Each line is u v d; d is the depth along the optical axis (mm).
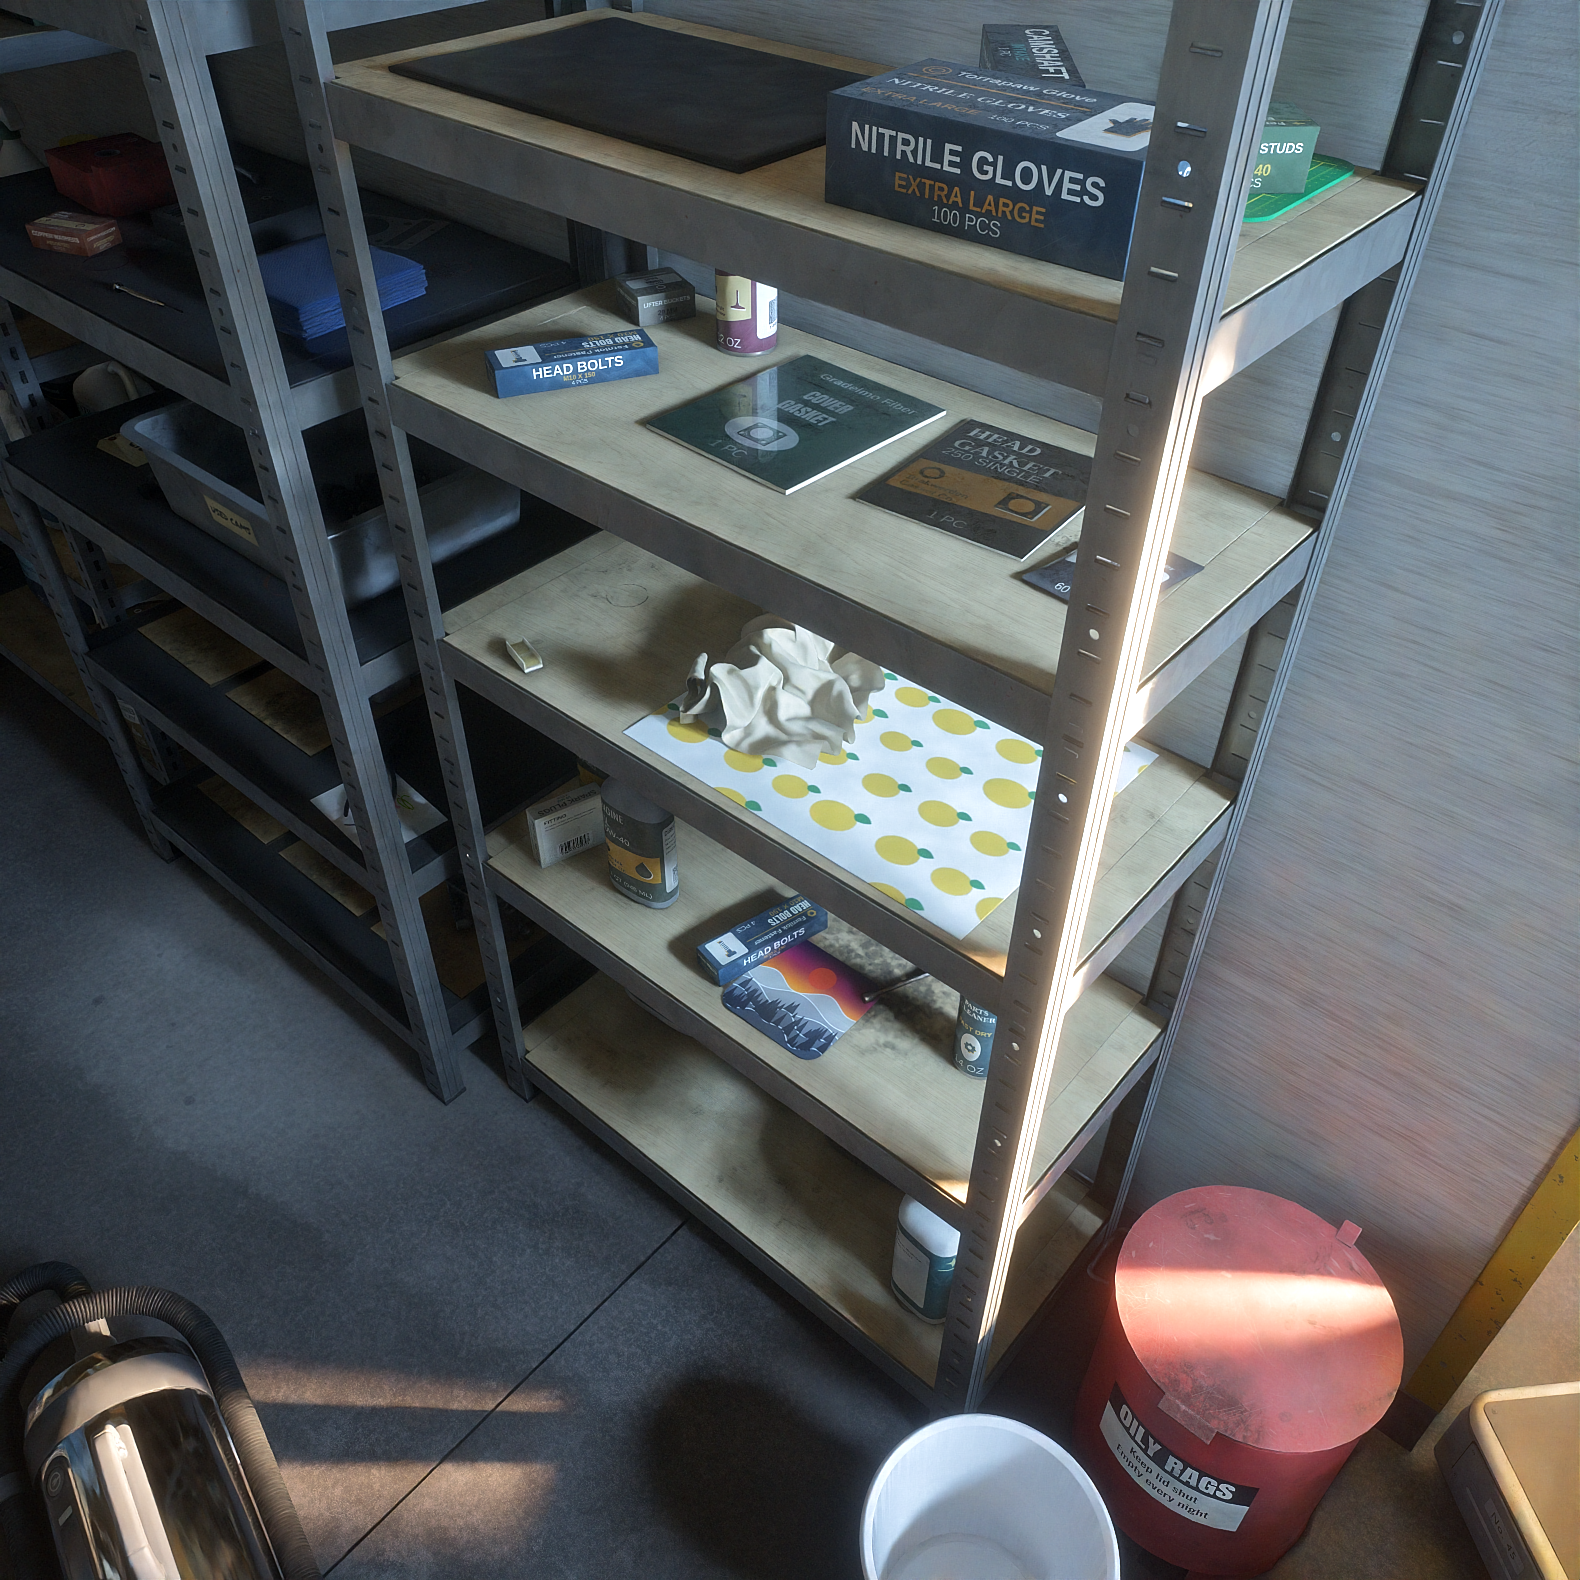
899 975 1684
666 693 1512
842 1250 1867
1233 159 716
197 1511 1489
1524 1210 1468
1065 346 831
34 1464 1553
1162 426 811
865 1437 1794
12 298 1689
